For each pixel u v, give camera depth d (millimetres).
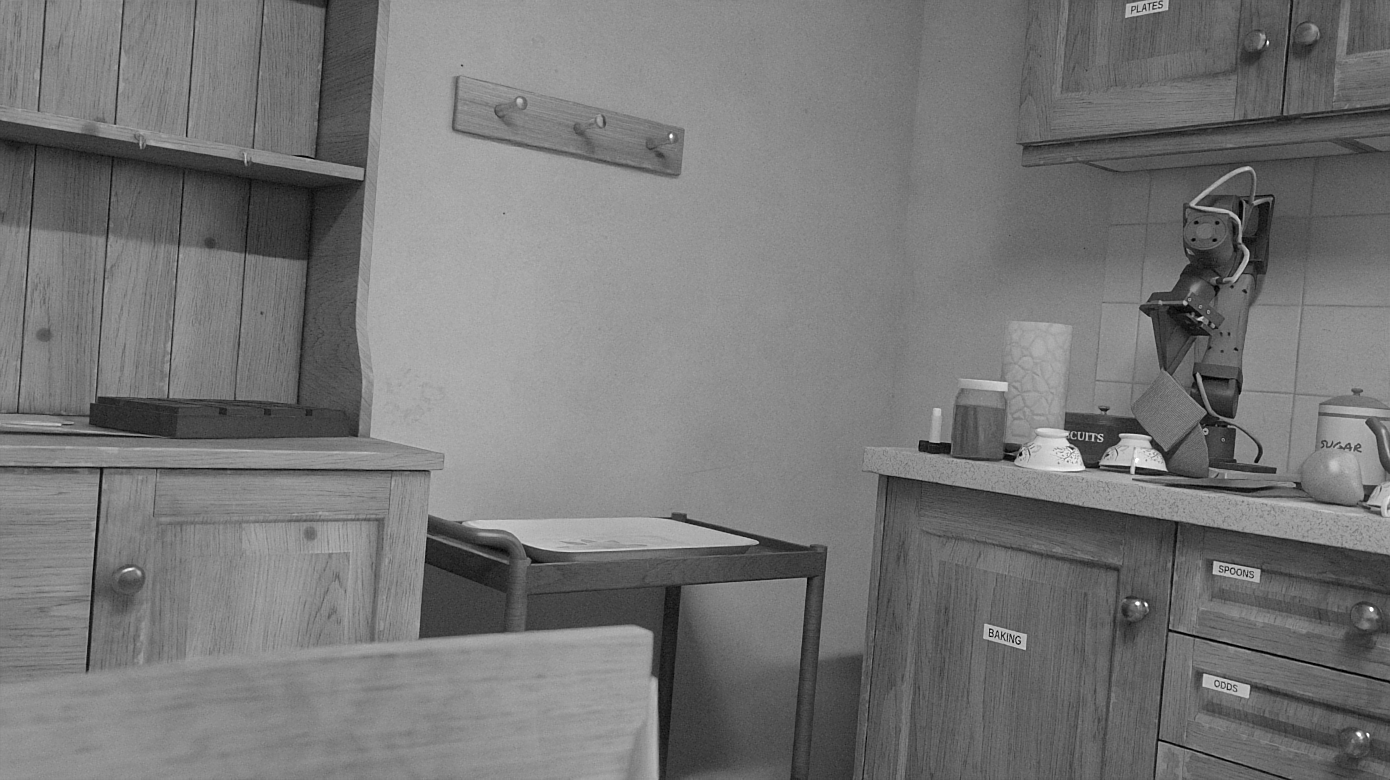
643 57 2294
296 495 1472
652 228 2334
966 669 1855
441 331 2071
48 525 1304
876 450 1961
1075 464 1746
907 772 1942
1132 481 1658
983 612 1836
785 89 2522
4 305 1629
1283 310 2106
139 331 1736
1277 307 2114
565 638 612
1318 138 1788
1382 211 1991
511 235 2143
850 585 2745
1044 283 2489
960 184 2666
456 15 2049
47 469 1300
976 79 2647
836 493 2697
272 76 1829
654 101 2316
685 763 2476
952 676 1875
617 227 2283
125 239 1717
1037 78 2143
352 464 1501
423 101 2022
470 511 2129
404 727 564
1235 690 1535
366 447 1573
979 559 1850
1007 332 2093
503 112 2080
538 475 2211
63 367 1678
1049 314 2476
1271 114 1821
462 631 2135
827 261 2631
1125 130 2006
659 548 1860
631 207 2300
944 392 2672
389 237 2001
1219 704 1552
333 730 544
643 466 2358
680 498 2421
